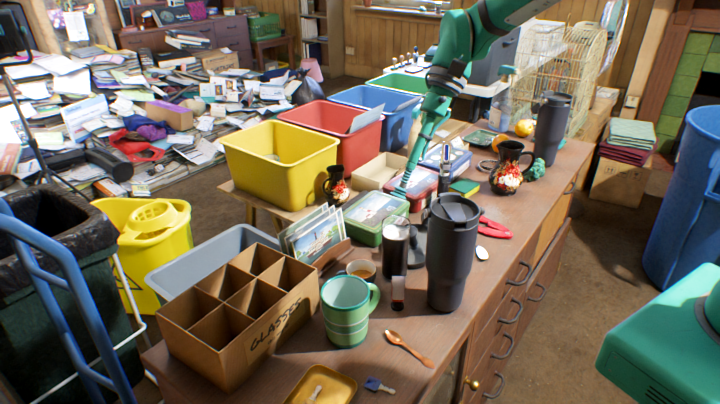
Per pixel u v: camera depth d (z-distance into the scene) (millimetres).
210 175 3084
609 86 3729
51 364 1213
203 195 2844
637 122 2767
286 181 1563
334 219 1018
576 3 3613
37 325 1147
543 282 1694
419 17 4459
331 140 1722
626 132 2625
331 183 1636
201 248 1609
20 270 1038
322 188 1602
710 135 1697
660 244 2049
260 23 4762
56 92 2993
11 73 2905
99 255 1192
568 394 1605
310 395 729
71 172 2828
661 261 2048
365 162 1936
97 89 3178
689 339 608
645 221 2584
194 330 732
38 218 1345
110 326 1329
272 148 1936
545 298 2032
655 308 659
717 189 1737
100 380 938
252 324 729
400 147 2137
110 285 1287
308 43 5242
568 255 2307
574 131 1899
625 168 2629
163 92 3469
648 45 3168
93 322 801
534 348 1784
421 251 1030
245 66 4778
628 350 598
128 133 2861
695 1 2892
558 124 1361
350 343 805
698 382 550
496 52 2319
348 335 791
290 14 5472
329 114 2112
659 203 2760
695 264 1897
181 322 810
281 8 5463
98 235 1170
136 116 3014
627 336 613
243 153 1644
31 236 674
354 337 799
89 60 3237
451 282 833
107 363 854
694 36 2985
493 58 2314
